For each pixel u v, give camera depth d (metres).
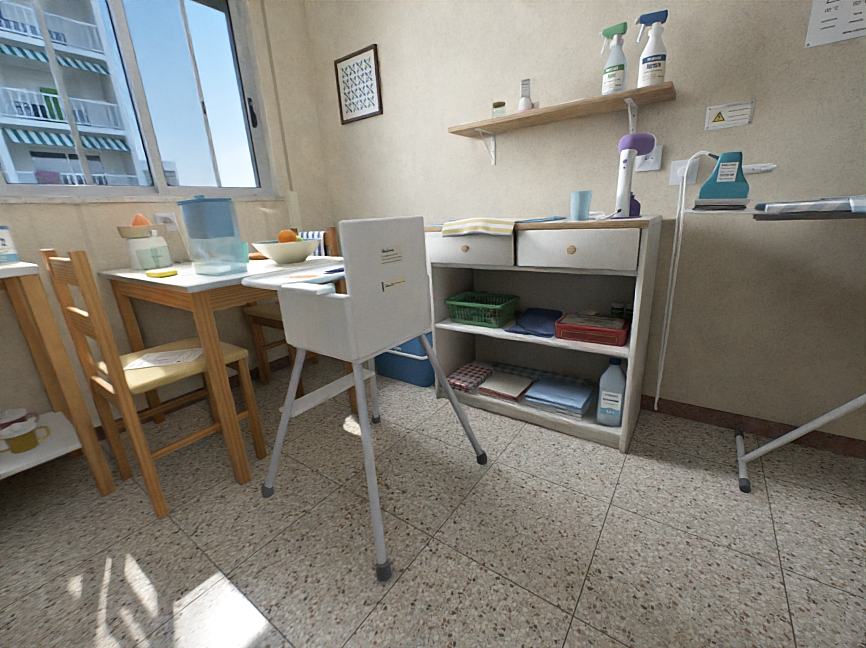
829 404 1.310
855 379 1.255
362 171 2.279
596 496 1.193
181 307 1.239
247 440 1.606
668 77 1.330
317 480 1.337
